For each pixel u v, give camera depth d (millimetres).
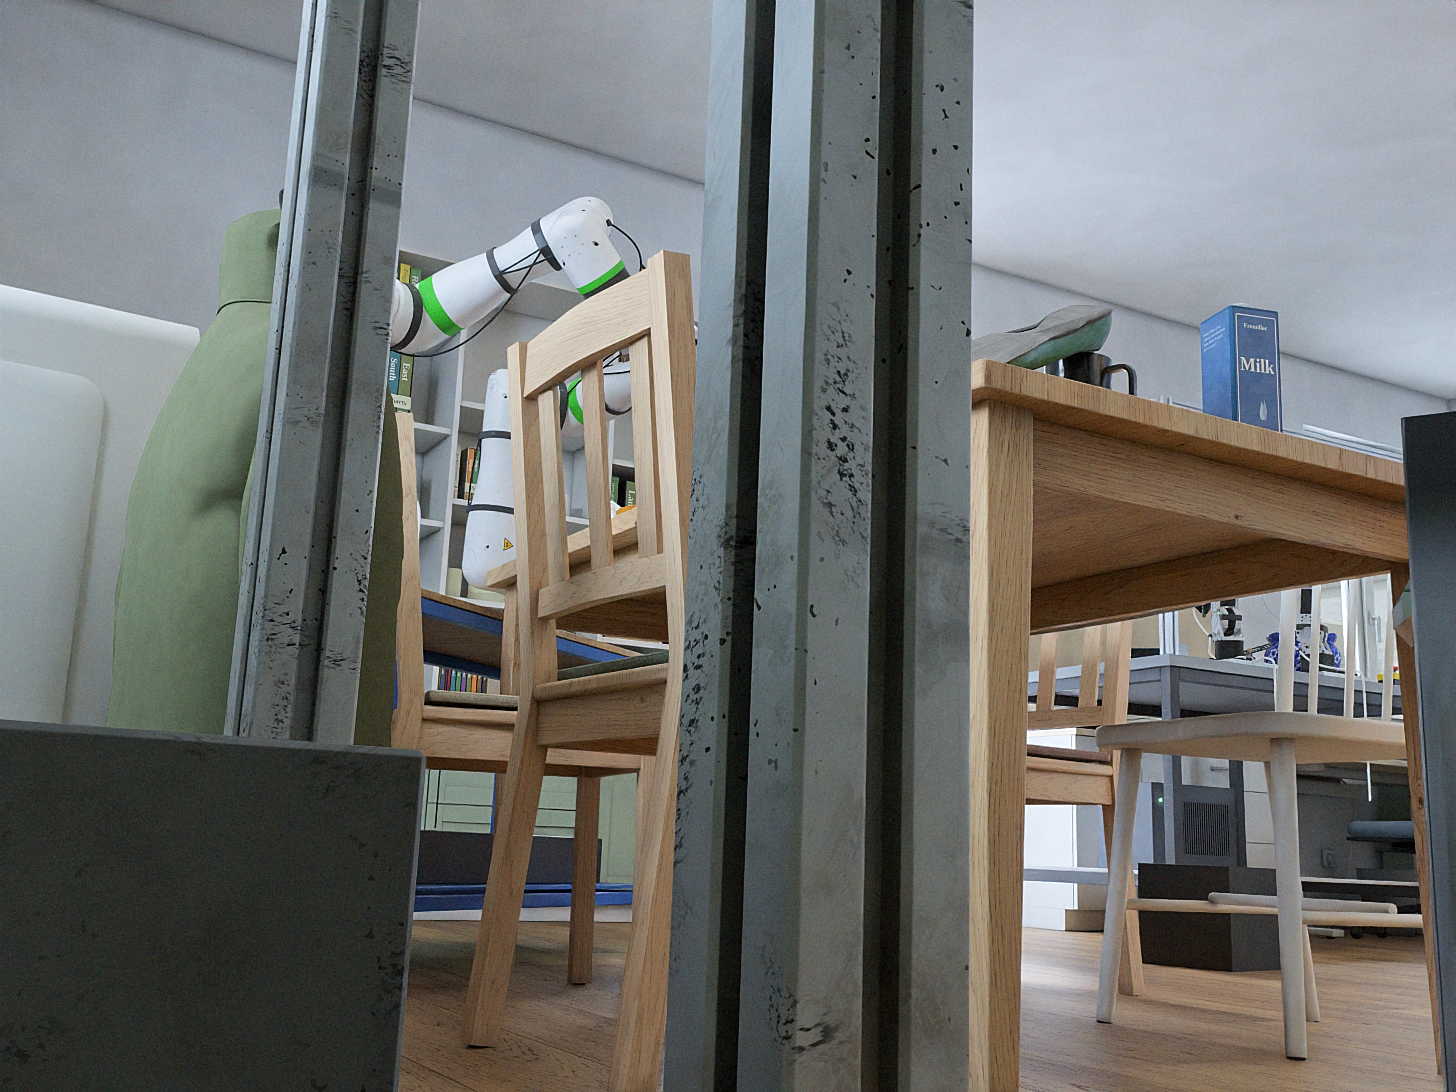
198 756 247
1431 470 827
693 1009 253
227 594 1332
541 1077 1468
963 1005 249
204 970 242
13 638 1662
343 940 256
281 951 250
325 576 561
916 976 245
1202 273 6114
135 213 4417
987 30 4395
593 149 5239
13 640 1662
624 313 1596
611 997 2272
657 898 1402
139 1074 235
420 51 4640
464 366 4835
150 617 1393
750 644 265
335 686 551
